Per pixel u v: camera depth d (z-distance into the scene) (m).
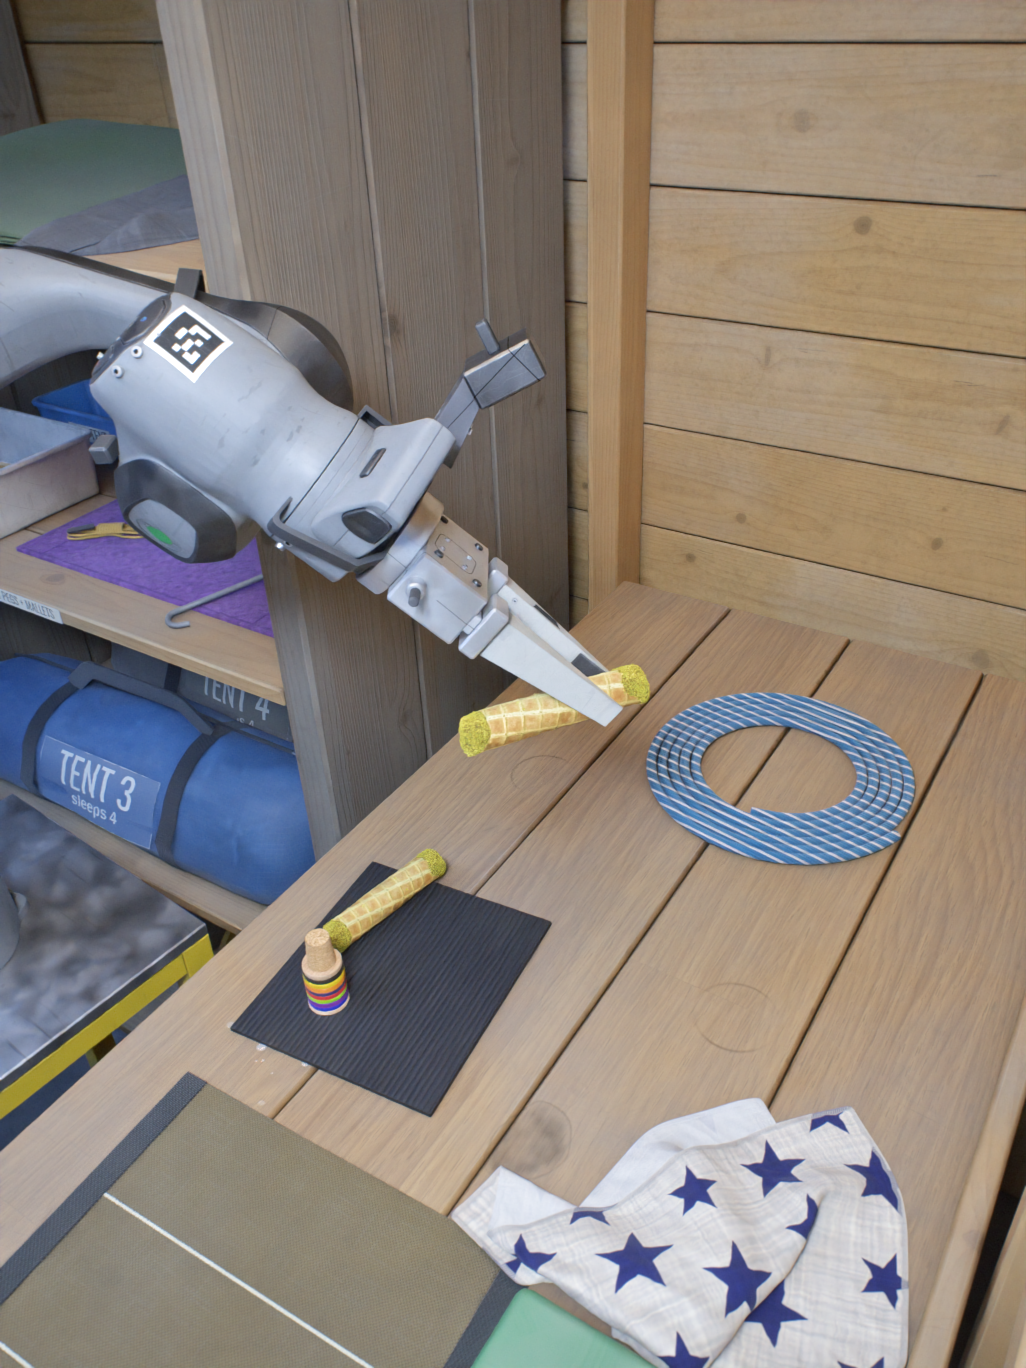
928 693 1.197
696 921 0.936
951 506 1.241
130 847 1.556
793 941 0.913
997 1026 0.835
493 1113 0.791
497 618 0.650
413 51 0.957
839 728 1.136
